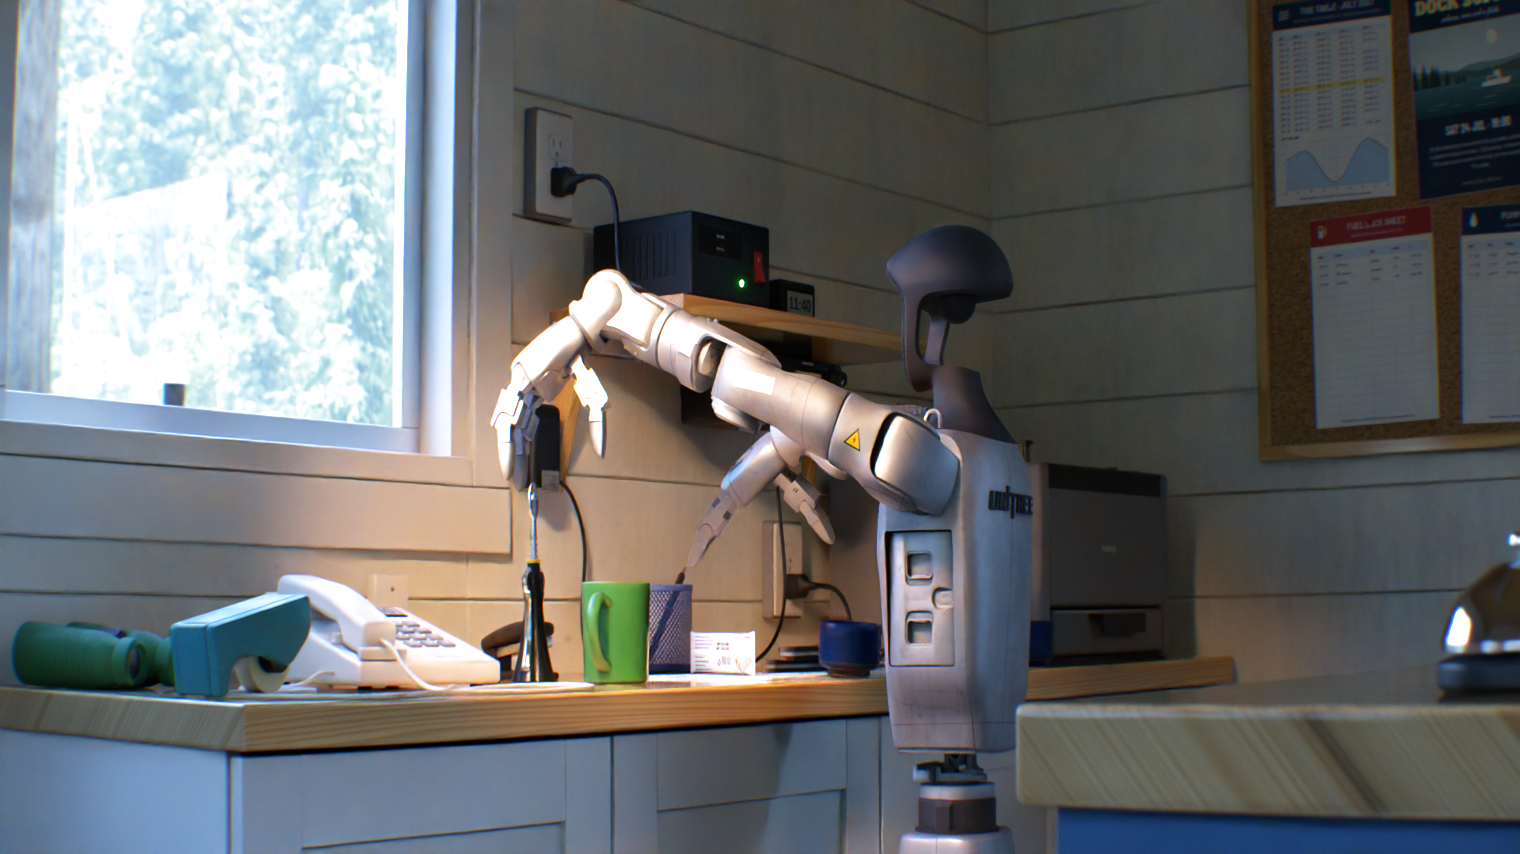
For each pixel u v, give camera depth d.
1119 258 3.562
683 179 3.048
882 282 3.446
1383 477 3.239
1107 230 3.580
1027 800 0.973
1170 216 3.504
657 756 2.247
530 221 2.789
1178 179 3.498
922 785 2.304
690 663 2.797
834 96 3.361
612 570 2.888
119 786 1.915
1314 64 3.331
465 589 2.662
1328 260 3.301
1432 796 0.847
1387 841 0.874
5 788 2.046
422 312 2.701
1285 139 3.359
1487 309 3.126
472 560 2.675
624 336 2.307
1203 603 3.428
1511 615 0.917
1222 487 3.418
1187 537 3.454
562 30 2.854
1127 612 3.217
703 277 2.757
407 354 2.678
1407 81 3.228
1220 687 1.117
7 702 2.031
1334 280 3.293
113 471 2.224
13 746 2.039
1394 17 3.247
